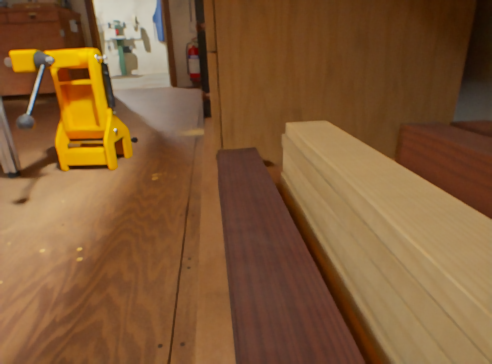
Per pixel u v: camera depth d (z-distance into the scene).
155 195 0.974
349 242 0.334
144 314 0.528
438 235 0.235
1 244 0.748
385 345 0.265
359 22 0.657
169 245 0.716
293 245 0.305
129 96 3.389
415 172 0.625
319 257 0.419
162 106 2.628
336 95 0.706
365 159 0.399
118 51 6.763
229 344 0.299
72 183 1.097
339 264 0.365
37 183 1.111
